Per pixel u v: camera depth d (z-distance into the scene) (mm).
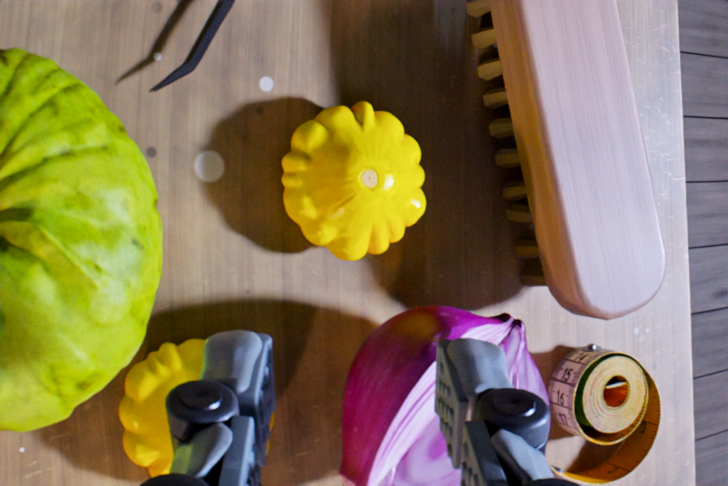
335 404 243
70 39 204
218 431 97
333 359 246
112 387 194
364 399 208
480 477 104
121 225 152
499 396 123
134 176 161
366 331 256
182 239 220
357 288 257
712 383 1550
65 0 204
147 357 195
